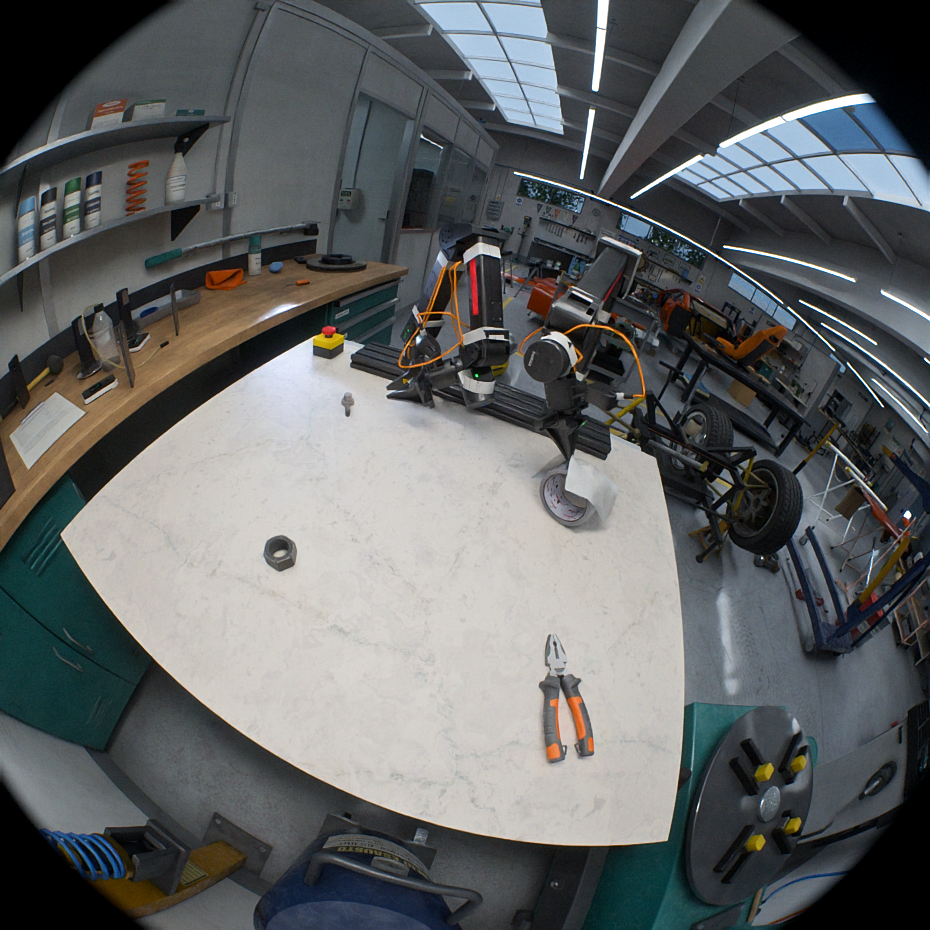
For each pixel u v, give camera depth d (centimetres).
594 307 46.9
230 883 25.5
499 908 45.2
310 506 54.2
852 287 238.7
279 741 28.0
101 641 51.4
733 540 178.9
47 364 46.4
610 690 41.2
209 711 76.9
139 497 44.2
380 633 42.1
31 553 29.2
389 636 42.1
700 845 25.7
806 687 114.4
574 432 58.1
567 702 39.3
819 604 168.2
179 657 30.3
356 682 36.4
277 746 27.5
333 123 120.0
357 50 83.0
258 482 54.8
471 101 479.5
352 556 49.6
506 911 44.0
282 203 130.9
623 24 90.1
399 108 155.0
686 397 377.5
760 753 38.1
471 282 58.4
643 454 90.9
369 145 206.2
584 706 37.2
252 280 121.2
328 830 55.5
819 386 450.2
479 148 322.2
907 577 72.4
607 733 36.1
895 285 134.6
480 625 46.1
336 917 15.6
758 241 544.8
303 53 61.6
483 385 65.8
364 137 200.8
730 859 19.0
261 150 94.5
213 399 67.8
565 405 54.2
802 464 175.5
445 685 38.7
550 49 205.0
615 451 88.0
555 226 895.6
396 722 33.9
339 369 87.5
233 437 60.9
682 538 194.0
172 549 40.6
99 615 51.7
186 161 63.9
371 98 128.9
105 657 52.1
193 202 66.6
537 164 778.3
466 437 77.1
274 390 75.0
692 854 24.5
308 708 32.2
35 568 29.9
